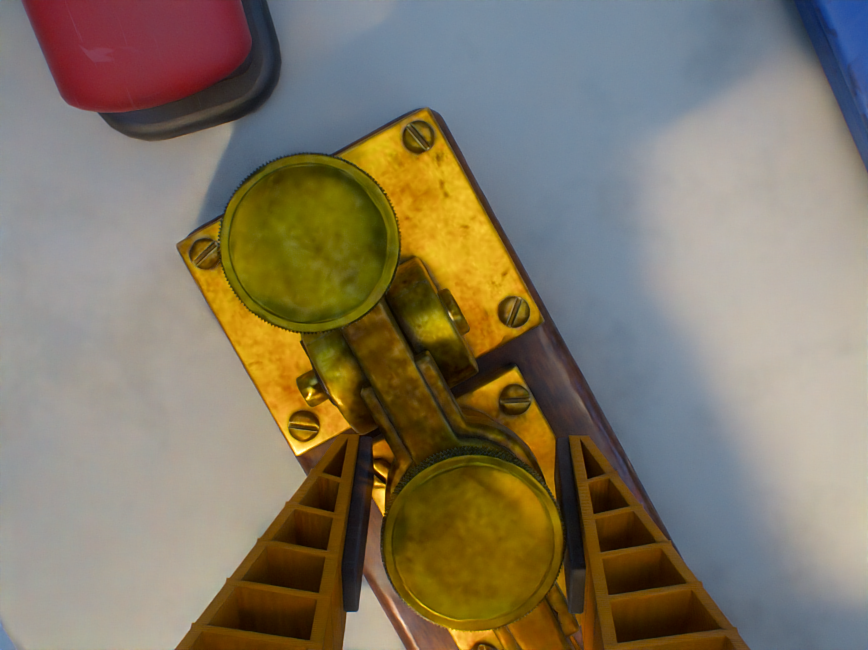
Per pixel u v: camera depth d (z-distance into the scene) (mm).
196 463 254
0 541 255
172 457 254
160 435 253
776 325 254
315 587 164
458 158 228
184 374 252
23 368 252
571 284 252
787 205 251
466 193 221
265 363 223
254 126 248
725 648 145
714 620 148
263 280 170
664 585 163
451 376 201
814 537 258
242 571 157
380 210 169
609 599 151
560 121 249
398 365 187
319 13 246
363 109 248
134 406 253
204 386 253
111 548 255
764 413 255
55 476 254
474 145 249
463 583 169
